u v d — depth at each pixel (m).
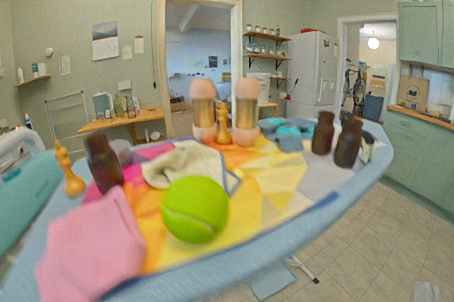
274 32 1.937
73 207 0.165
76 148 1.435
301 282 0.711
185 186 0.129
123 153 0.270
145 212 0.179
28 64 0.803
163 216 0.123
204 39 4.964
